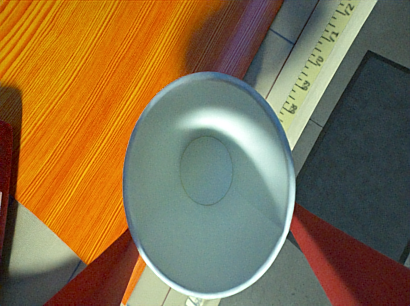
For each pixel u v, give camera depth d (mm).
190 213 152
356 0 200
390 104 1010
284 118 194
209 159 185
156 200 114
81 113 215
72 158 210
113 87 214
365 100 1022
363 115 1015
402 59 1036
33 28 230
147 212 98
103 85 216
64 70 222
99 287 66
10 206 215
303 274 973
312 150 1025
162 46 214
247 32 205
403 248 943
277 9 204
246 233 107
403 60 1035
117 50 219
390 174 977
